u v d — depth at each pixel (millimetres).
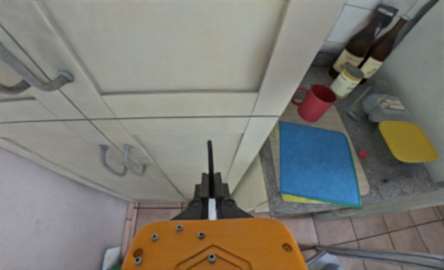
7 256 343
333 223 1119
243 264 73
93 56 175
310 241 1057
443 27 387
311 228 1104
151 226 95
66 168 504
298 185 390
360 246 1023
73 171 531
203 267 73
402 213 1136
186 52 180
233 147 399
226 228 93
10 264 347
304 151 442
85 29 148
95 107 240
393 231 1066
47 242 468
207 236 88
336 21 539
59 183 550
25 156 395
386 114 465
